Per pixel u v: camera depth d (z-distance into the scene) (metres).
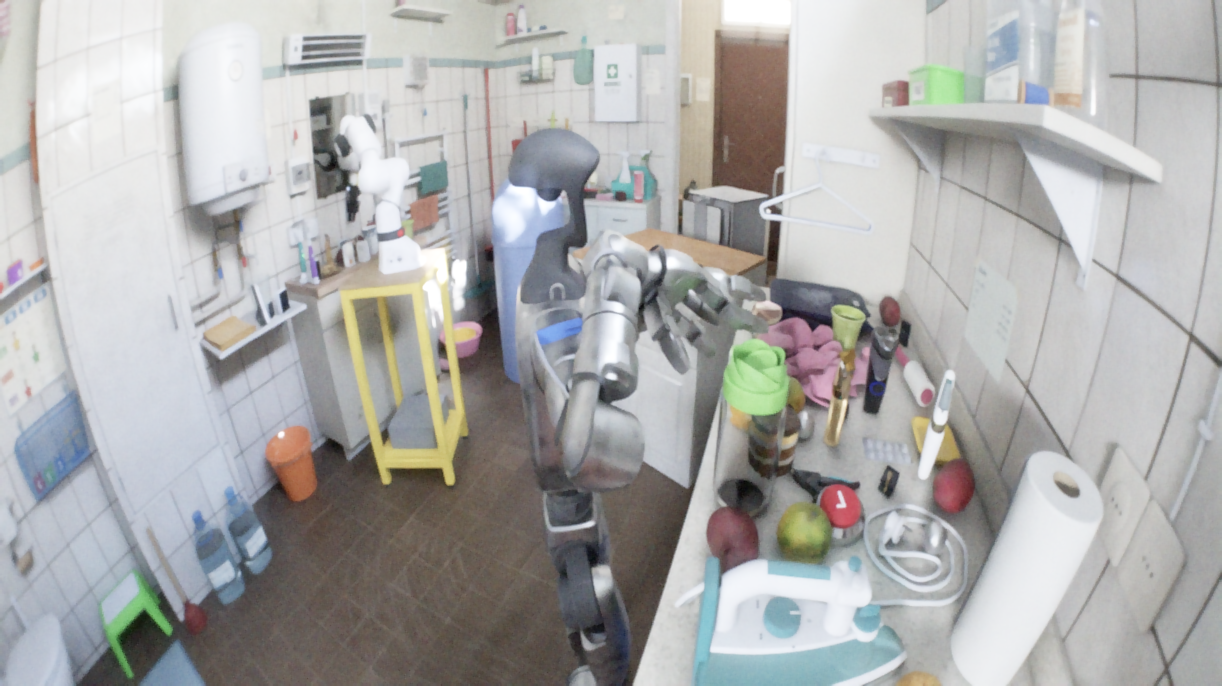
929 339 0.992
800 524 0.542
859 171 1.246
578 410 0.407
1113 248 0.307
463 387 2.765
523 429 2.415
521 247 2.497
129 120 0.781
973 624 0.370
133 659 0.790
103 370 0.792
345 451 2.085
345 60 1.996
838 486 0.621
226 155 1.169
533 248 2.520
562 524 0.795
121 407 0.874
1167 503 0.178
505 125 3.490
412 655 1.278
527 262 2.537
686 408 1.915
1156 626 0.149
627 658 0.830
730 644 0.395
